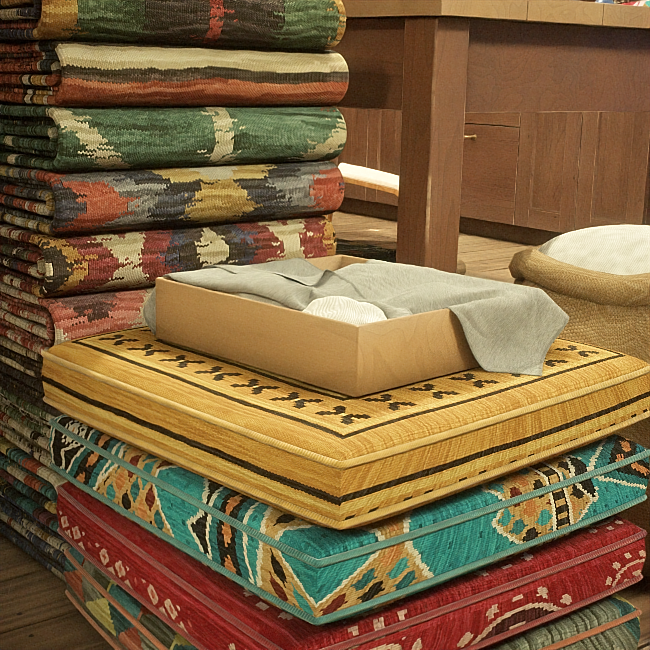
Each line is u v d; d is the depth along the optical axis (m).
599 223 4.123
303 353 1.117
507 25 1.760
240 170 1.507
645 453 1.278
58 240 1.372
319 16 1.509
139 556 1.207
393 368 1.105
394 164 4.955
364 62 1.805
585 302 1.498
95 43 1.348
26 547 1.571
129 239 1.424
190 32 1.407
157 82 1.387
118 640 1.284
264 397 1.085
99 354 1.240
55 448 1.327
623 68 1.955
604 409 1.215
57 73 1.325
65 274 1.367
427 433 1.024
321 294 1.244
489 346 1.203
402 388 1.120
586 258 1.538
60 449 1.316
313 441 0.981
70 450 1.296
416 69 1.681
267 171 1.530
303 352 1.117
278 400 1.075
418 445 1.008
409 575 1.048
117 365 1.203
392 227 4.881
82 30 1.322
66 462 1.309
